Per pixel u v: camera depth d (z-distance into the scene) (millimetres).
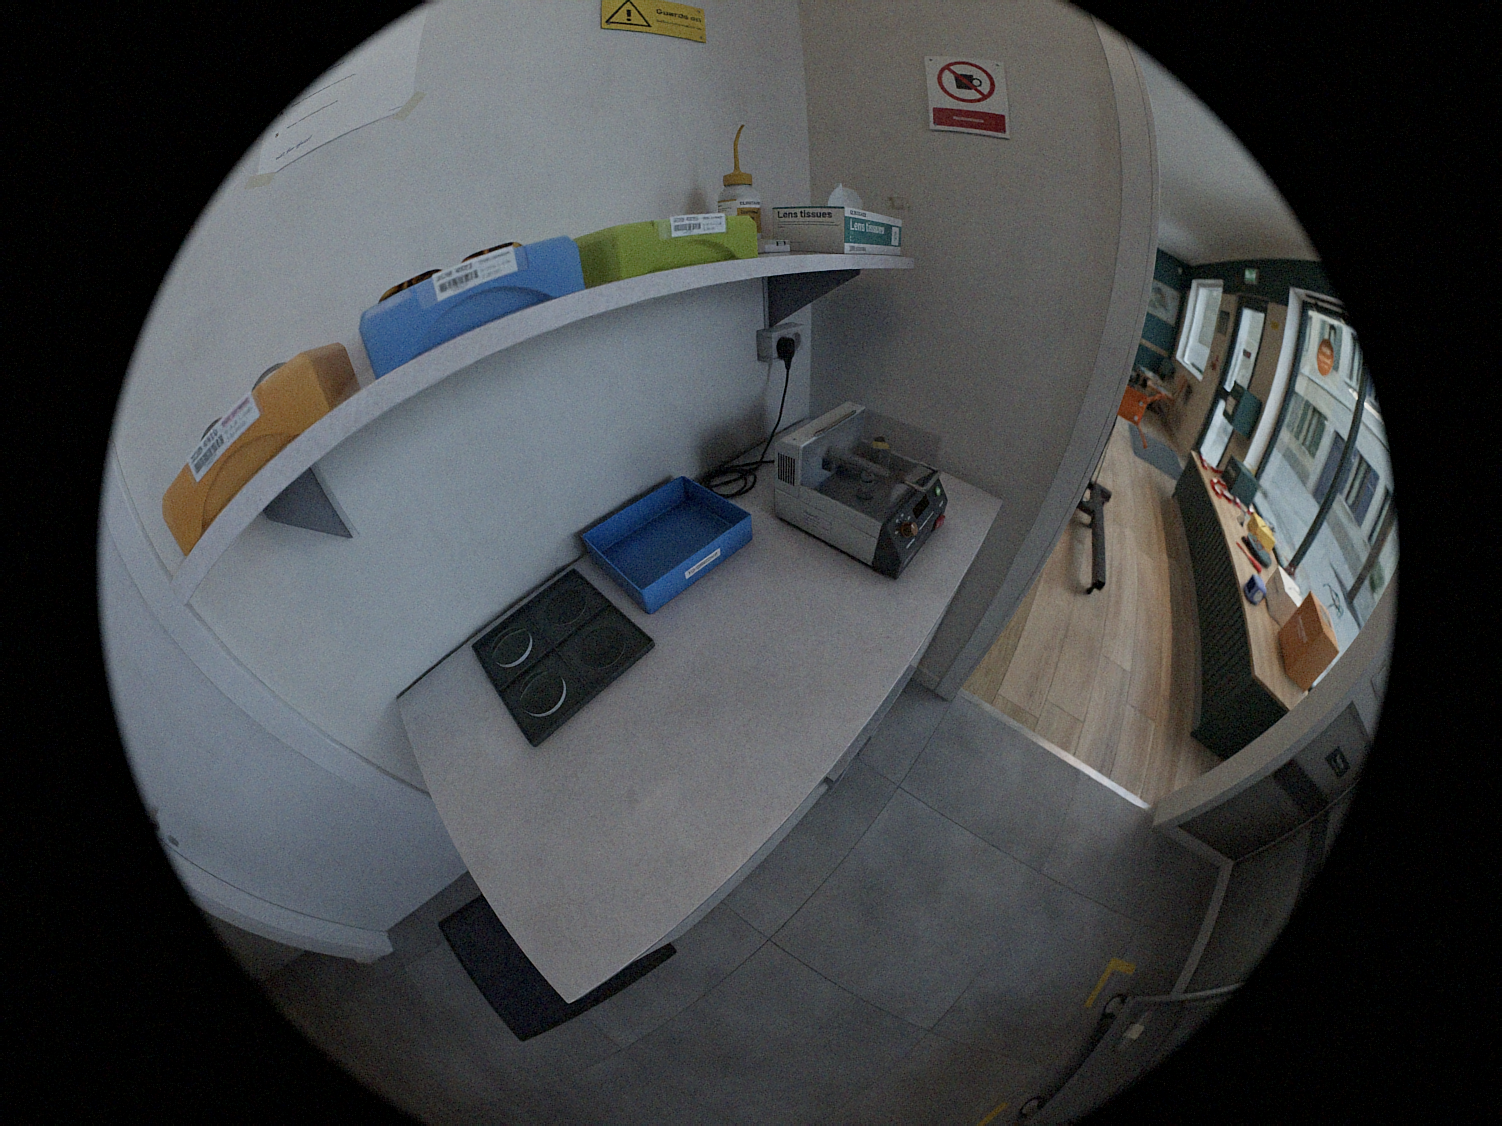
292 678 307
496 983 570
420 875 679
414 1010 354
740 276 329
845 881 883
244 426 91
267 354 160
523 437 504
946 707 1237
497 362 418
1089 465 569
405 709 460
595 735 454
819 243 429
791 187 571
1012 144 296
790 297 667
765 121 429
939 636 1142
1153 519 1872
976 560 906
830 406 959
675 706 482
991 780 1031
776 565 641
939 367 703
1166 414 3417
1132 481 2189
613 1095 326
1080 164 240
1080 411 530
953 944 684
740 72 321
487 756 424
